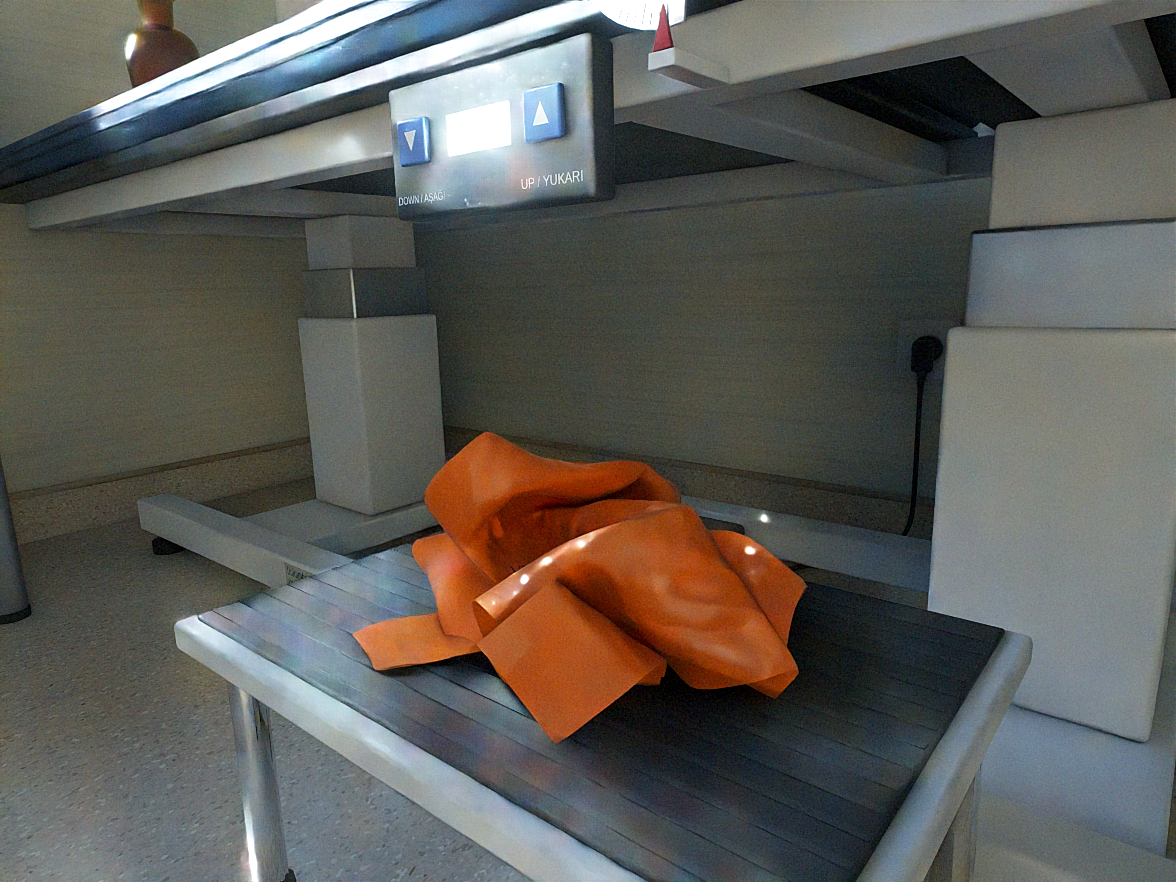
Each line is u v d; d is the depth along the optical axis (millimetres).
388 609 445
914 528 1115
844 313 1128
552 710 313
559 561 331
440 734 319
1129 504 513
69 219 1057
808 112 564
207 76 675
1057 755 526
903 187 1045
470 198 512
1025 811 459
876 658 373
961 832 408
